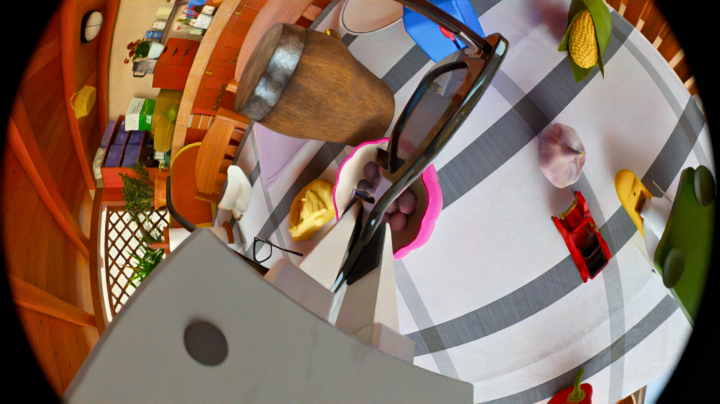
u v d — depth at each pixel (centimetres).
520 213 18.4
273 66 15.8
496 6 16.3
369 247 10.4
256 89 16.6
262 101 17.9
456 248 23.1
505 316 18.4
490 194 20.6
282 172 46.4
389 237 10.6
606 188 11.0
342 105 21.4
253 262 11.4
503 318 18.6
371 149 26.3
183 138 120.7
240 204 60.3
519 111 17.8
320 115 21.0
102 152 88.4
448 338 22.8
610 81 7.9
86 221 74.4
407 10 15.6
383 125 27.8
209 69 95.6
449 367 22.0
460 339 21.7
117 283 82.0
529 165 17.6
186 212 104.7
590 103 11.2
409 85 26.7
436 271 24.6
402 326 27.3
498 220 20.0
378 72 29.9
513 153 18.8
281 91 17.6
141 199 101.5
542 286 16.0
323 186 32.9
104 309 59.3
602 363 6.3
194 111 113.5
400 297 27.7
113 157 98.7
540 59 14.6
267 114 19.5
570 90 12.8
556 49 12.6
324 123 22.2
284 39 15.4
